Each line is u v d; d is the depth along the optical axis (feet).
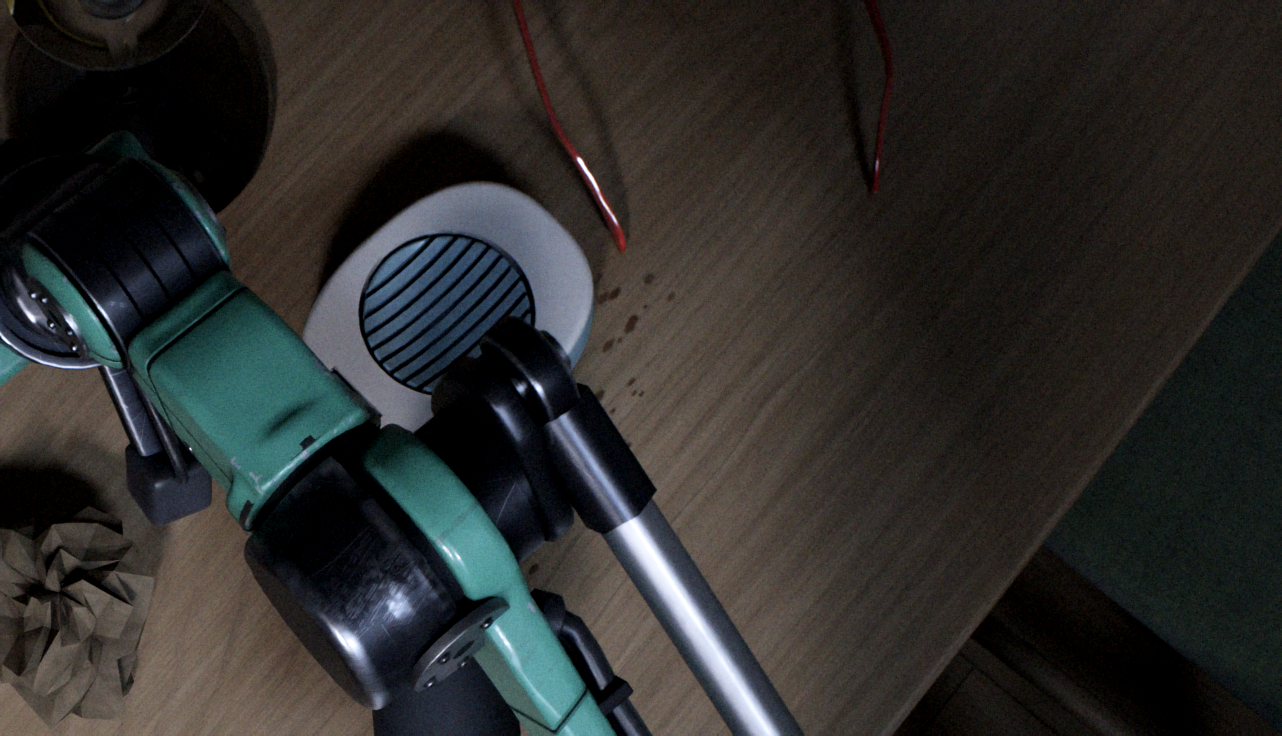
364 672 1.969
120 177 2.071
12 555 3.107
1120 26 3.242
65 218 2.068
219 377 2.018
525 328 1.896
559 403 1.903
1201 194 3.181
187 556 3.223
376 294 3.150
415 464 1.970
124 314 2.056
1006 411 3.149
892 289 3.198
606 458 1.929
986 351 3.168
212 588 3.211
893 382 3.173
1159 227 3.178
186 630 3.203
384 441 2.000
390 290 3.157
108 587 3.100
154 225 2.048
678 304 3.224
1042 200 3.202
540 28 3.325
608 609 3.151
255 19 3.370
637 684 3.128
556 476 1.953
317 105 3.334
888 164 3.234
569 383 1.897
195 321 2.047
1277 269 4.015
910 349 3.179
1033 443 3.137
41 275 2.072
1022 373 3.157
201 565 3.219
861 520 3.140
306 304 3.277
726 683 2.002
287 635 3.188
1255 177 3.178
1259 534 3.936
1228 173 3.183
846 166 3.240
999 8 3.264
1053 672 4.745
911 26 3.272
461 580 1.969
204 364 2.025
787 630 3.122
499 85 3.313
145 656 3.202
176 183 2.062
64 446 3.271
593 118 3.290
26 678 3.081
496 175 3.287
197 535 3.227
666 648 3.133
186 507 2.407
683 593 1.974
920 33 3.268
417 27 3.343
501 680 2.091
